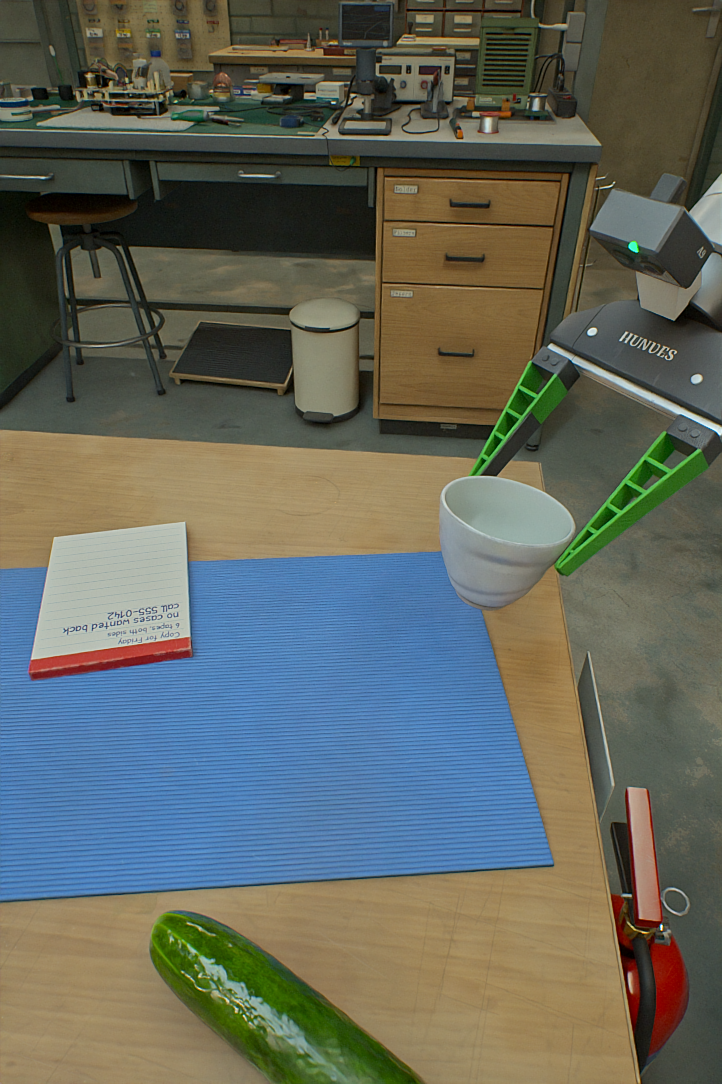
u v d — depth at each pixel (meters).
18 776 0.430
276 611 0.541
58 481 0.680
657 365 0.396
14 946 0.358
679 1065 0.998
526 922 0.369
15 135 1.828
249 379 2.531
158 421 2.394
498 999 0.341
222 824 0.407
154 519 0.634
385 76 2.134
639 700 1.495
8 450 0.723
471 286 1.973
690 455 0.371
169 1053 0.324
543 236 1.867
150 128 1.816
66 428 2.355
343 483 0.680
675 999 0.708
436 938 0.362
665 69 3.648
